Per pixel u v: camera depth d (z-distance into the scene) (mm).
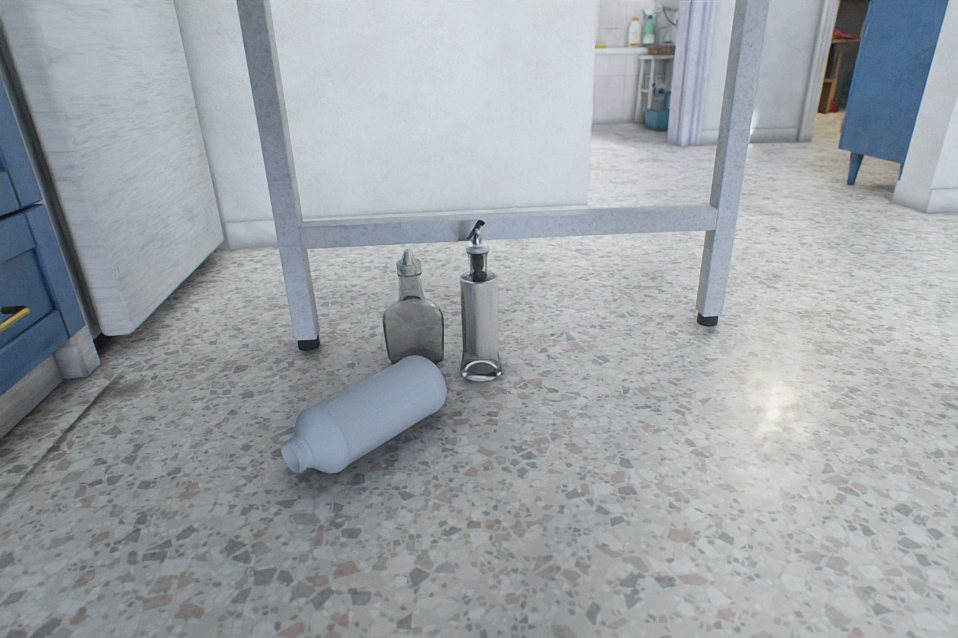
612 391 875
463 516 646
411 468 723
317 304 1198
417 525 635
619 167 2490
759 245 1494
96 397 883
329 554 600
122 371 958
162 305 1210
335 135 1476
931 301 1152
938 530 611
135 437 790
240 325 1113
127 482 707
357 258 1459
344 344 1032
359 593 556
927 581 553
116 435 795
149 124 1099
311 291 989
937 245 1470
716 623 518
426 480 702
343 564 588
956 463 707
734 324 1075
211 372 950
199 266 1430
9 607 548
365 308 1175
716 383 889
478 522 637
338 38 1386
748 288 1232
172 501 675
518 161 1557
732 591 548
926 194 1743
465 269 1370
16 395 822
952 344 986
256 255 1499
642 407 834
